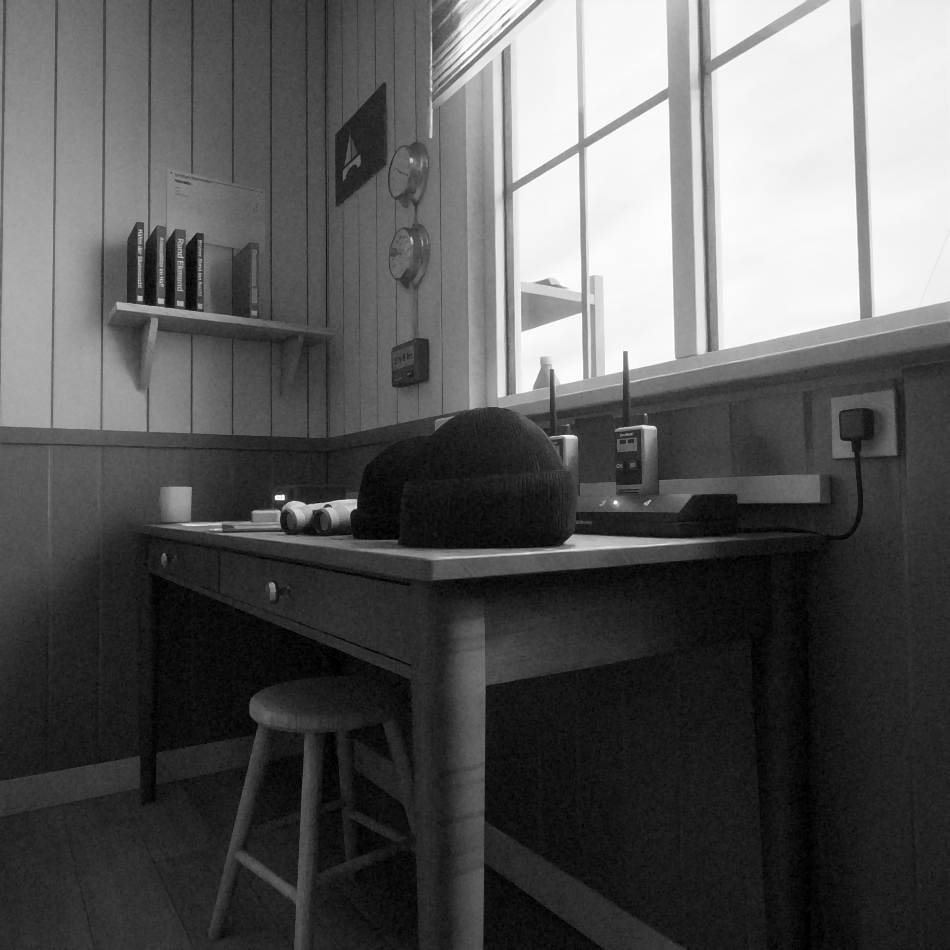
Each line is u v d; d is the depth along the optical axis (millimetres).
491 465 780
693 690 1180
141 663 2011
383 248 2141
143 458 2168
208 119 2313
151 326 2049
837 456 973
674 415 1221
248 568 1226
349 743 1520
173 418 2218
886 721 927
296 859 1684
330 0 2508
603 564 762
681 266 1269
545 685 1494
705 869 1156
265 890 1551
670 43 1297
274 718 1273
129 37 2198
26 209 2033
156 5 2244
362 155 2251
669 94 1297
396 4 2092
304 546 902
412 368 1906
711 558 854
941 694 873
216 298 2302
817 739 1005
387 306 2115
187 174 2266
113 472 2123
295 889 1238
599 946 1342
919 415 898
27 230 2032
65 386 2066
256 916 1454
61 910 1485
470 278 1761
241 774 2217
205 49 2317
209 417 2275
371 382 2197
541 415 1404
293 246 2447
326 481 2475
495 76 1765
